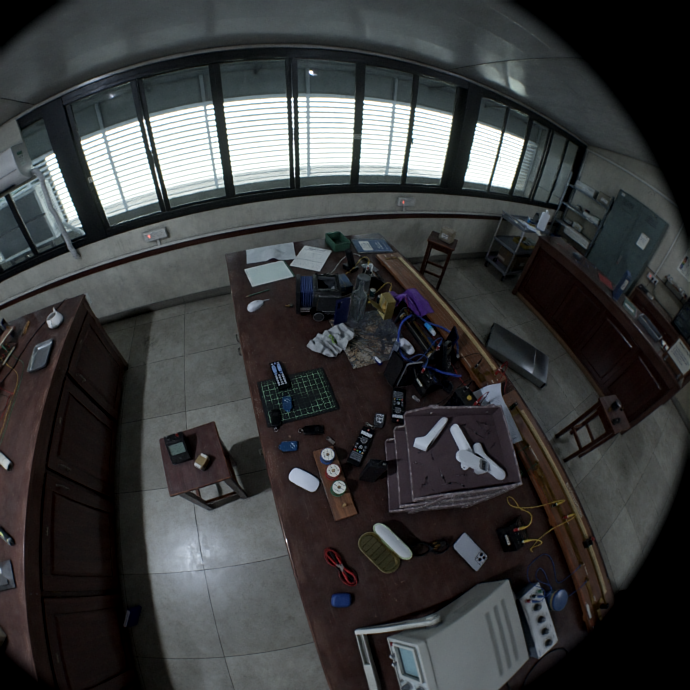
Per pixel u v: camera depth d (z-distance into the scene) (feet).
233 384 7.388
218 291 9.792
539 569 1.803
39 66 2.040
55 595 2.196
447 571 2.115
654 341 3.788
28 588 1.780
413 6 2.147
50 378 4.047
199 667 2.912
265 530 4.962
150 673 2.641
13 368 4.233
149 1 1.696
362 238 6.544
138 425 6.587
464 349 4.014
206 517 5.130
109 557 3.922
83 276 7.623
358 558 2.365
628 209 5.394
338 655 1.655
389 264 5.628
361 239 6.507
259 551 4.668
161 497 5.380
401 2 2.104
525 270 8.736
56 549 2.710
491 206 9.390
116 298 8.726
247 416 6.750
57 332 4.873
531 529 2.176
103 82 3.809
